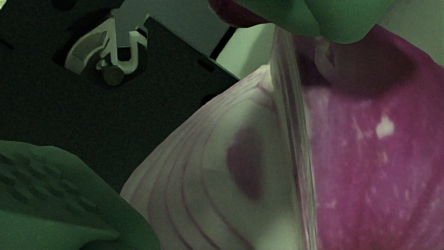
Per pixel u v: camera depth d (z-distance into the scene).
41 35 0.242
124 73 0.257
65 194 0.092
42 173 0.092
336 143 0.103
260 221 0.124
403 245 0.105
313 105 0.104
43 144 0.252
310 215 0.106
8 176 0.082
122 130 0.256
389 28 0.230
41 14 0.241
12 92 0.246
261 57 0.323
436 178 0.107
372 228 0.103
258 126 0.148
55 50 0.245
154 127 0.258
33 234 0.079
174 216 0.133
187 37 0.374
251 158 0.139
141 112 0.256
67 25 0.243
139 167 0.150
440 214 0.107
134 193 0.143
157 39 0.250
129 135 0.257
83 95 0.250
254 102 0.156
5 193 0.079
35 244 0.080
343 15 0.089
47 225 0.080
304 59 0.108
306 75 0.107
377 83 0.108
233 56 0.362
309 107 0.104
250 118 0.151
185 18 0.372
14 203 0.078
